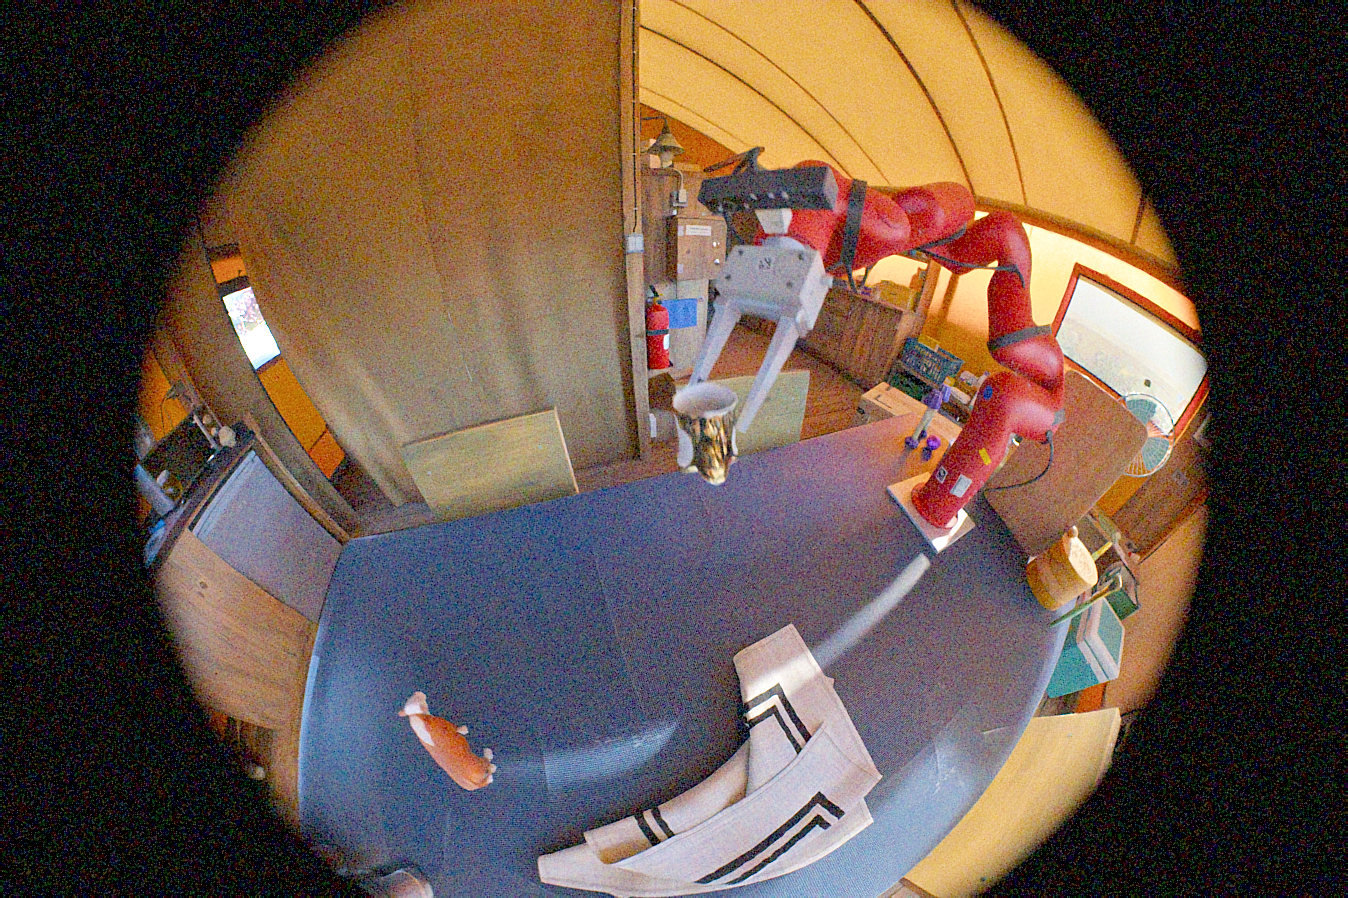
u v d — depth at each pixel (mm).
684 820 143
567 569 390
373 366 850
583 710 245
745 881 85
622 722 237
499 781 160
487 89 374
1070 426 237
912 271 1863
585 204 803
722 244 1011
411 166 450
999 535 379
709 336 270
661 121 2014
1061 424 258
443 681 237
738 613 343
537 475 588
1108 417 152
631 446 1643
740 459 570
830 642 300
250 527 418
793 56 702
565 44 332
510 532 431
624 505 483
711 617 341
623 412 1474
